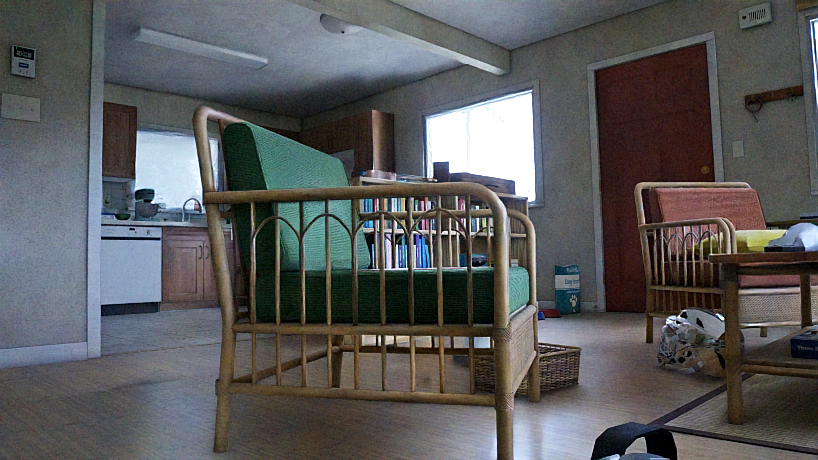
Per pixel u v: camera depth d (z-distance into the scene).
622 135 4.784
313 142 7.228
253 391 1.356
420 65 5.986
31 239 2.717
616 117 4.822
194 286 6.171
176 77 6.158
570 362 2.010
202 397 1.970
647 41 4.647
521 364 1.476
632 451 1.312
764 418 1.521
